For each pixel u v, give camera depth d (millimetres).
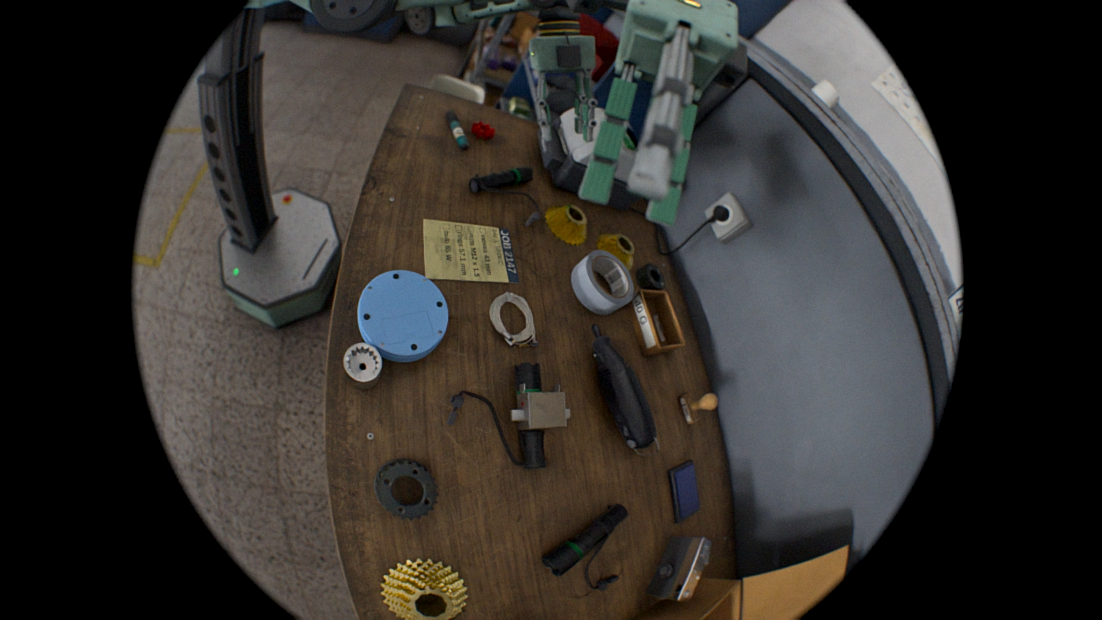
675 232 815
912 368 255
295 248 841
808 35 400
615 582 317
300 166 1212
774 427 497
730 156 667
